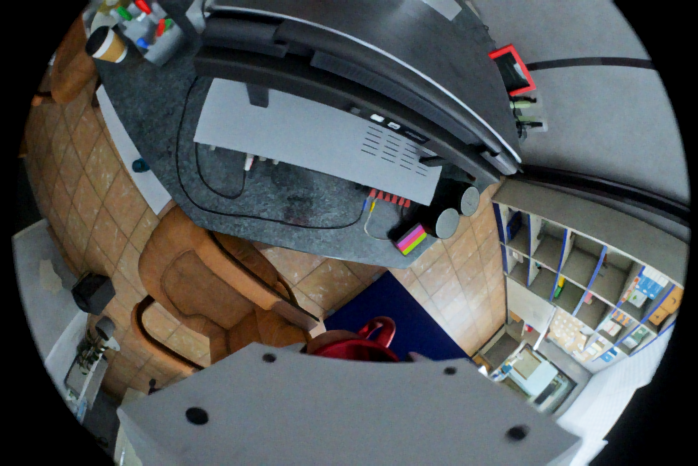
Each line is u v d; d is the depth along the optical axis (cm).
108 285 71.2
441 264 161.3
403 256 49.3
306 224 39.3
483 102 19.3
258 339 60.9
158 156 25.8
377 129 31.4
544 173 107.9
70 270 48.3
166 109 23.7
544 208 112.6
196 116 26.6
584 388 90.3
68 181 42.7
